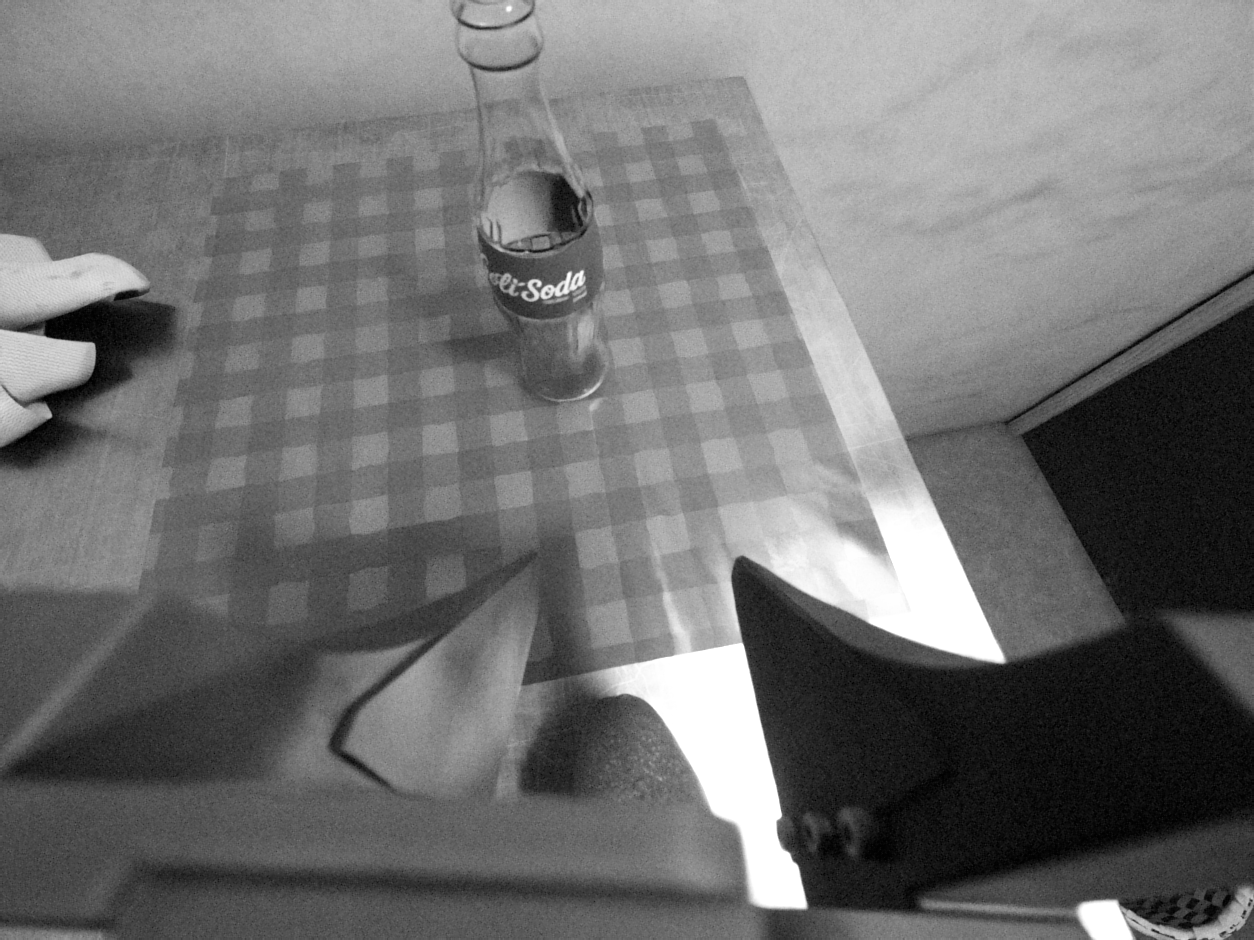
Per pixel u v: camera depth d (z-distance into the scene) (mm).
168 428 275
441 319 302
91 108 366
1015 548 1297
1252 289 887
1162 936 795
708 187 346
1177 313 994
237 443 270
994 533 1313
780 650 102
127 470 265
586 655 227
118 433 274
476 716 95
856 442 270
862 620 86
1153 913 883
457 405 278
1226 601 1022
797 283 313
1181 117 552
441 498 257
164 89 363
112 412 279
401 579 241
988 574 1271
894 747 60
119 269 290
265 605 237
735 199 341
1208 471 1014
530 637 134
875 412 277
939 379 1079
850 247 645
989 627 233
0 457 268
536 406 278
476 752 96
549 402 279
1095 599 1247
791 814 98
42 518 255
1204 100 537
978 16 417
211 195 345
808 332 299
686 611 235
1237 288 905
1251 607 985
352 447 269
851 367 289
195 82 362
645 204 339
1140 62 482
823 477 261
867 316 800
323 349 294
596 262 197
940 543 248
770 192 345
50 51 334
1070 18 432
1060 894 51
